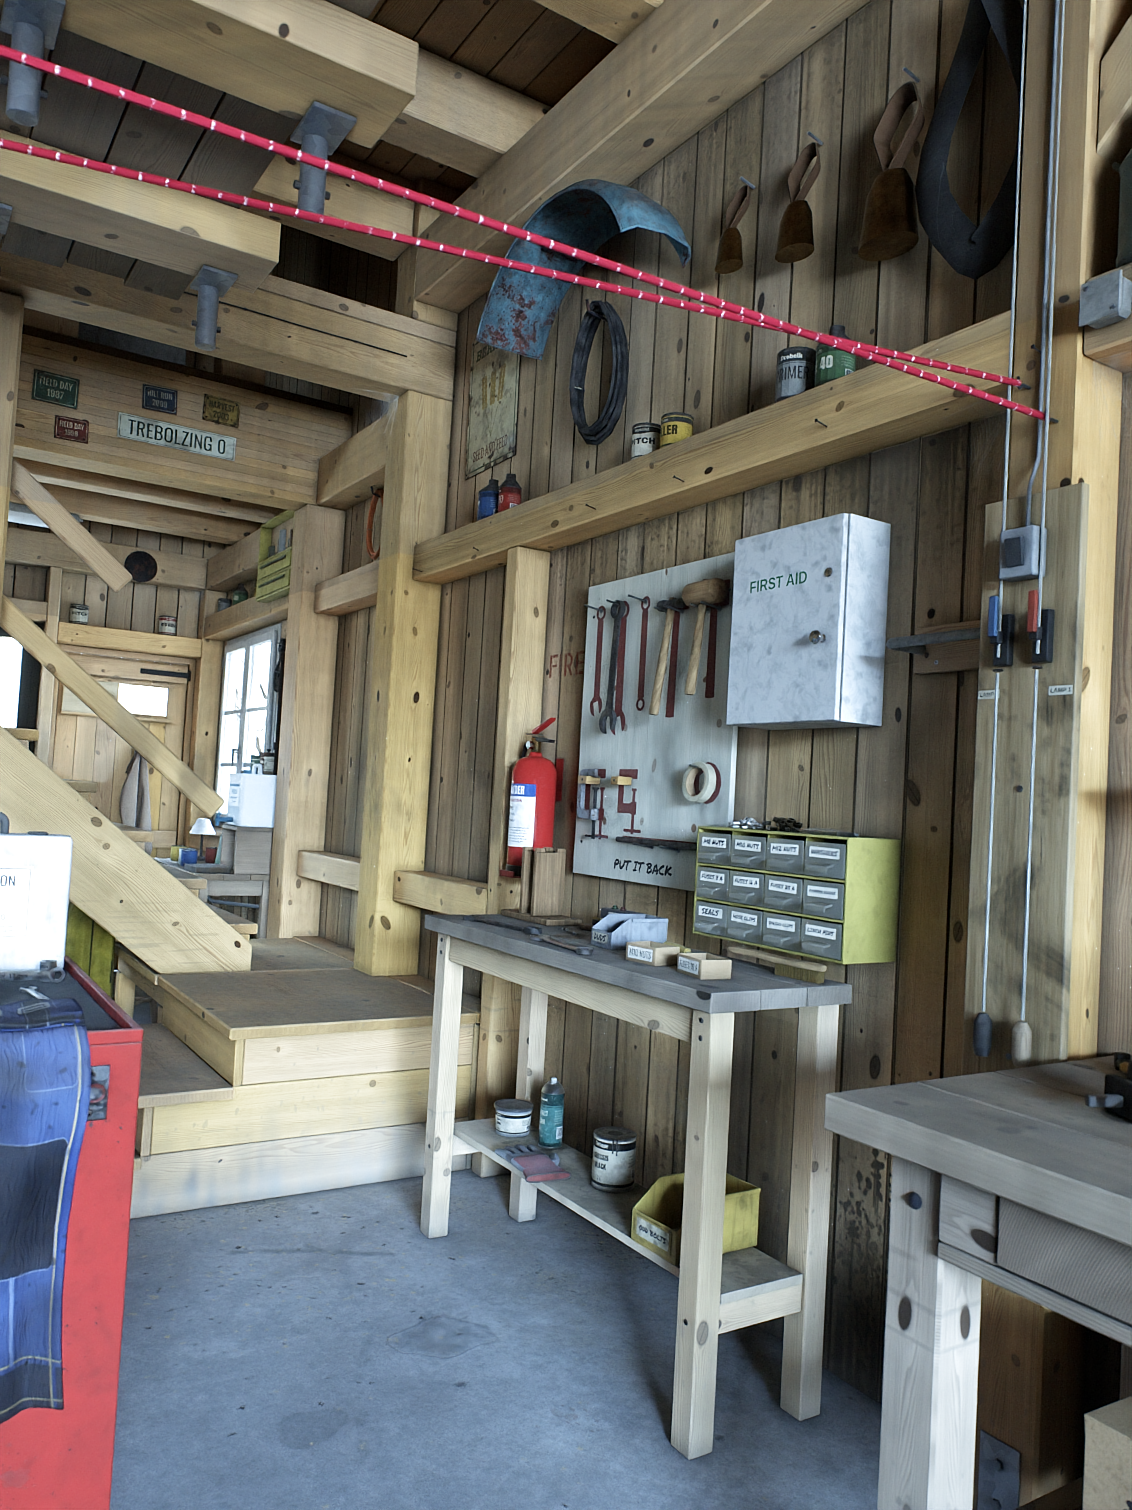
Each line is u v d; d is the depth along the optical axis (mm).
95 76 2037
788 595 2537
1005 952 1983
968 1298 1454
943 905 2301
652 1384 2377
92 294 3749
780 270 2863
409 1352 2454
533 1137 3091
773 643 2568
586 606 3360
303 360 4153
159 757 4069
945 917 2294
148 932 4047
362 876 4445
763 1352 2545
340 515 5434
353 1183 3462
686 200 3233
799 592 2507
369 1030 3473
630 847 3179
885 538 2477
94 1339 1620
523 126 3858
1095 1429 1447
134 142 2242
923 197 2371
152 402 4952
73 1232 1605
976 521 2295
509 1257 2992
